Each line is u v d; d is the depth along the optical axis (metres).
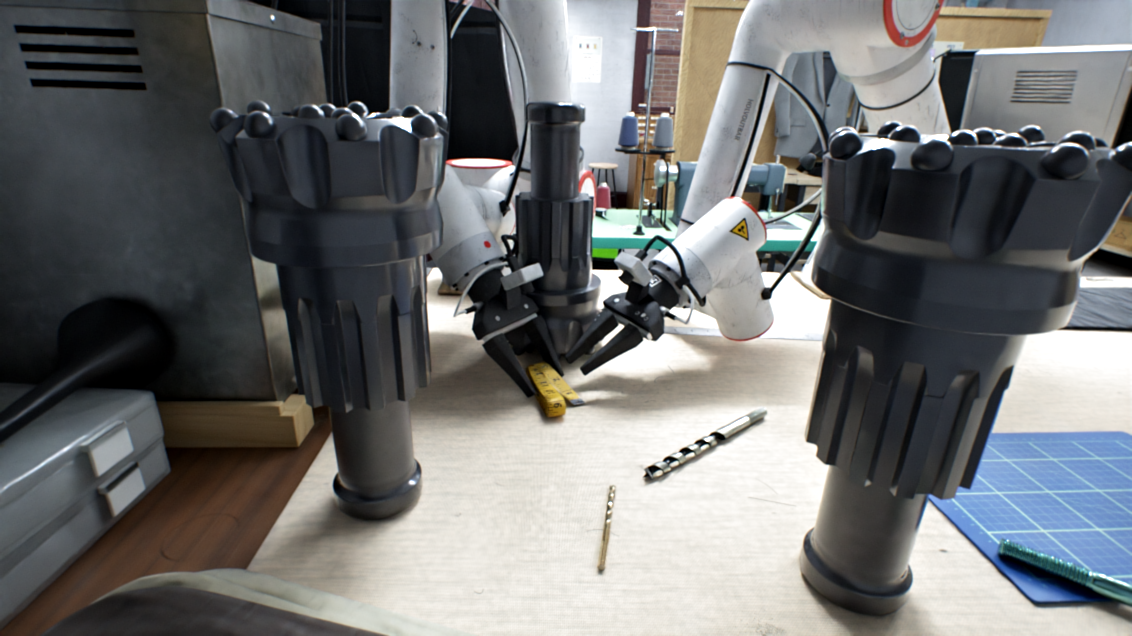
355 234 0.367
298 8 1.210
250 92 0.528
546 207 0.722
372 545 0.461
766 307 0.791
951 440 0.341
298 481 0.545
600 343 0.846
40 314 0.546
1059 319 0.299
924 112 0.766
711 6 3.726
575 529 0.484
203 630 0.319
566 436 0.614
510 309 0.700
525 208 0.736
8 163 0.496
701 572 0.444
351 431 0.456
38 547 0.461
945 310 0.296
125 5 0.454
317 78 0.685
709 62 3.867
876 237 0.309
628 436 0.618
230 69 0.494
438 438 0.604
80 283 0.536
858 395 0.358
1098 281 1.216
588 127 6.385
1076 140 0.274
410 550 0.457
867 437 0.353
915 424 0.336
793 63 3.739
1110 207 0.279
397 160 0.371
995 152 0.271
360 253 0.371
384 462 0.471
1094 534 0.492
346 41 1.254
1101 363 0.828
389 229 0.378
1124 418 0.684
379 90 1.307
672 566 0.449
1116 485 0.557
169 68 0.474
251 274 0.539
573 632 0.392
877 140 0.310
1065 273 0.291
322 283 0.388
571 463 0.570
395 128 0.364
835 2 0.674
